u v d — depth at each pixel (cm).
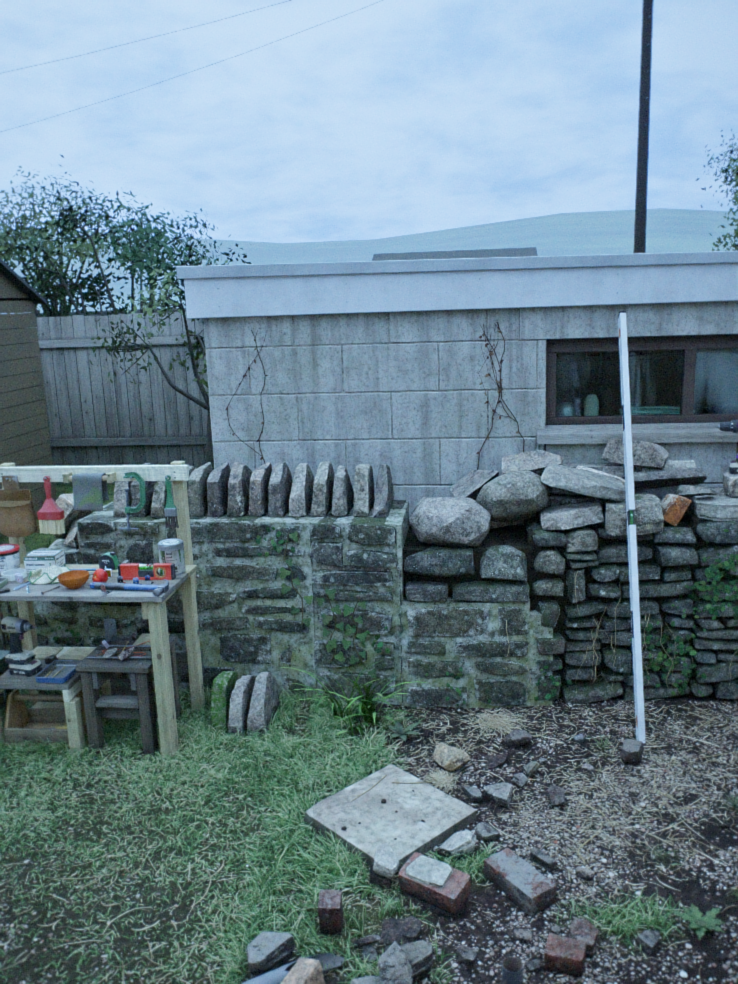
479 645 360.4
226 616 381.7
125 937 240.6
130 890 259.7
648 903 235.9
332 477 389.2
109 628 354.8
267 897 253.3
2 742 350.1
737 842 272.0
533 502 361.4
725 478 369.8
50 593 327.1
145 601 319.8
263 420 405.4
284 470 385.1
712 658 361.8
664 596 366.7
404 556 365.5
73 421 861.3
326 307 386.4
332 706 344.6
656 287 368.2
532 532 363.9
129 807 302.7
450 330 386.7
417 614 361.8
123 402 850.8
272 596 374.1
